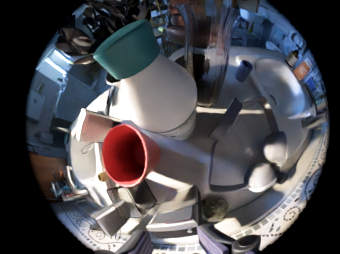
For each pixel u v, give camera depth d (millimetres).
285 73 198
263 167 113
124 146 189
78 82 970
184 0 135
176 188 186
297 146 113
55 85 611
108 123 198
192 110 76
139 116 63
